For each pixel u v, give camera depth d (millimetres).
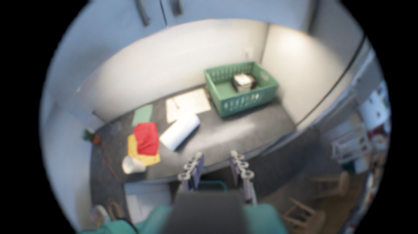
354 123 1353
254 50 638
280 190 1093
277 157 1329
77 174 283
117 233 95
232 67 674
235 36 516
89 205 251
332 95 268
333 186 861
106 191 396
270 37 489
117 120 702
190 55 563
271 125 596
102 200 348
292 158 1289
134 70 485
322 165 1124
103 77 384
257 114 639
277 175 1205
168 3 116
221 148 551
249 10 172
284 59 486
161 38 400
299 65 401
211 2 142
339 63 167
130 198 473
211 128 611
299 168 1195
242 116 638
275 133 569
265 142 548
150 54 453
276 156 1338
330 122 1100
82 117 456
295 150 1341
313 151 1279
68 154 244
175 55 527
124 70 445
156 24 155
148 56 458
